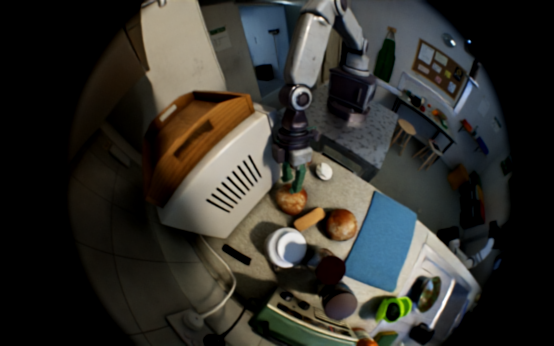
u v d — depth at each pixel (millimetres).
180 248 278
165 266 170
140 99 254
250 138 242
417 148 1509
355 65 338
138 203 218
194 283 206
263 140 277
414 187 1223
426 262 232
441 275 167
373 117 543
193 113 292
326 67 1136
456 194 967
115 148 171
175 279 165
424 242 271
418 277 216
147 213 237
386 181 1328
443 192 1071
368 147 452
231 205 307
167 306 85
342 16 103
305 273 312
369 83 345
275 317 157
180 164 167
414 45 498
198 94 323
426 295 150
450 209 913
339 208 393
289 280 306
